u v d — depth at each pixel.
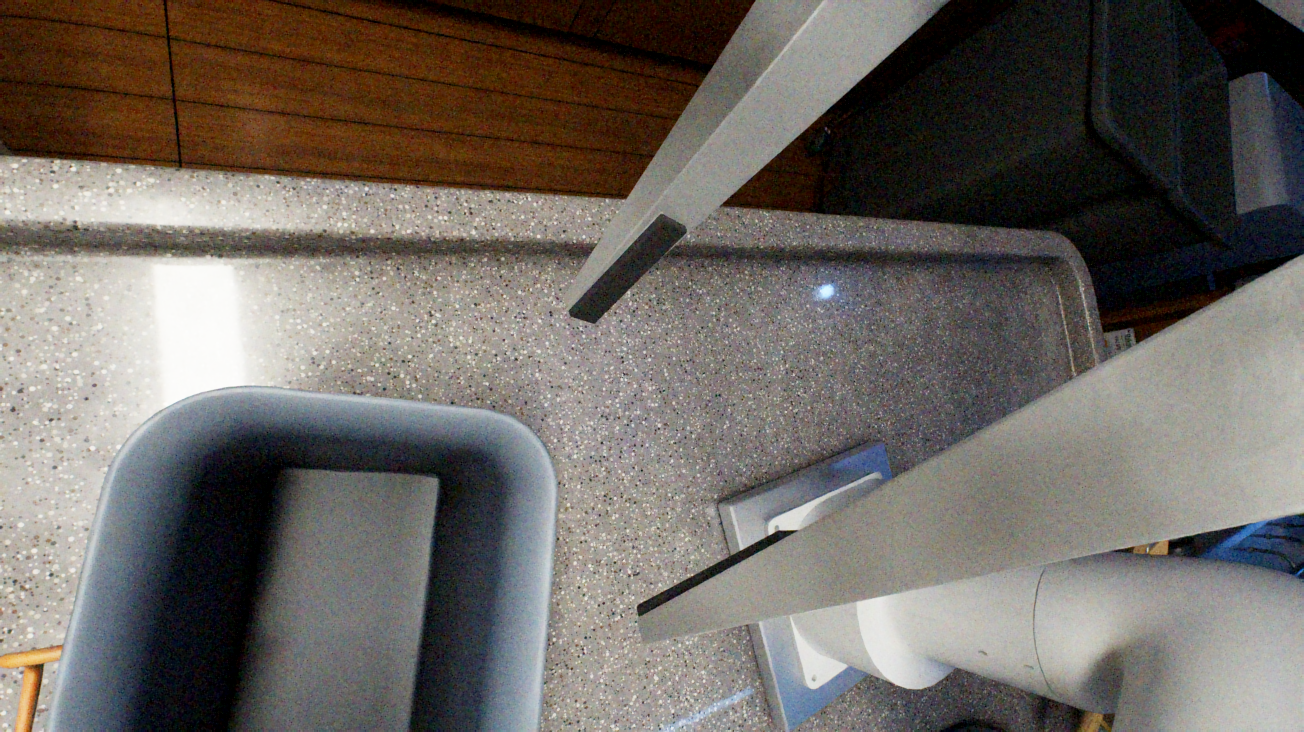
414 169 1.230
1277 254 1.796
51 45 0.961
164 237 0.270
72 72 0.971
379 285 0.332
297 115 1.132
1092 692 0.277
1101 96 0.991
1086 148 1.061
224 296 0.295
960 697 0.533
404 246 0.328
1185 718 0.219
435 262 0.349
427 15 1.290
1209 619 0.237
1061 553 0.053
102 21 1.000
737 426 0.447
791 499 0.440
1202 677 0.225
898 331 0.559
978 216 1.321
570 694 0.355
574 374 0.385
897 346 0.555
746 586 0.079
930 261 0.595
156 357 0.278
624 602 0.381
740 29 0.099
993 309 0.648
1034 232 0.659
